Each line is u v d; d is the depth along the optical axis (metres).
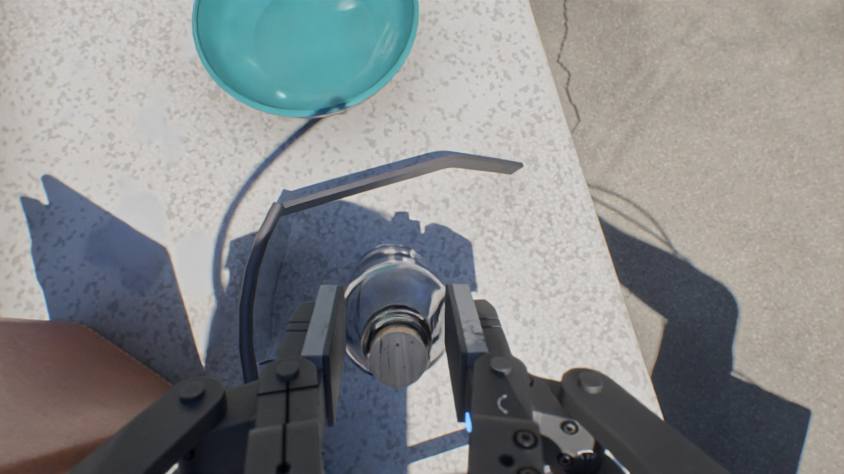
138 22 0.298
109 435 0.168
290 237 0.267
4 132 0.283
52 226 0.270
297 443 0.083
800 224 1.024
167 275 0.263
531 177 0.273
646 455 0.088
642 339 0.974
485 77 0.288
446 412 0.246
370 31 0.289
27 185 0.275
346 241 0.266
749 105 1.086
